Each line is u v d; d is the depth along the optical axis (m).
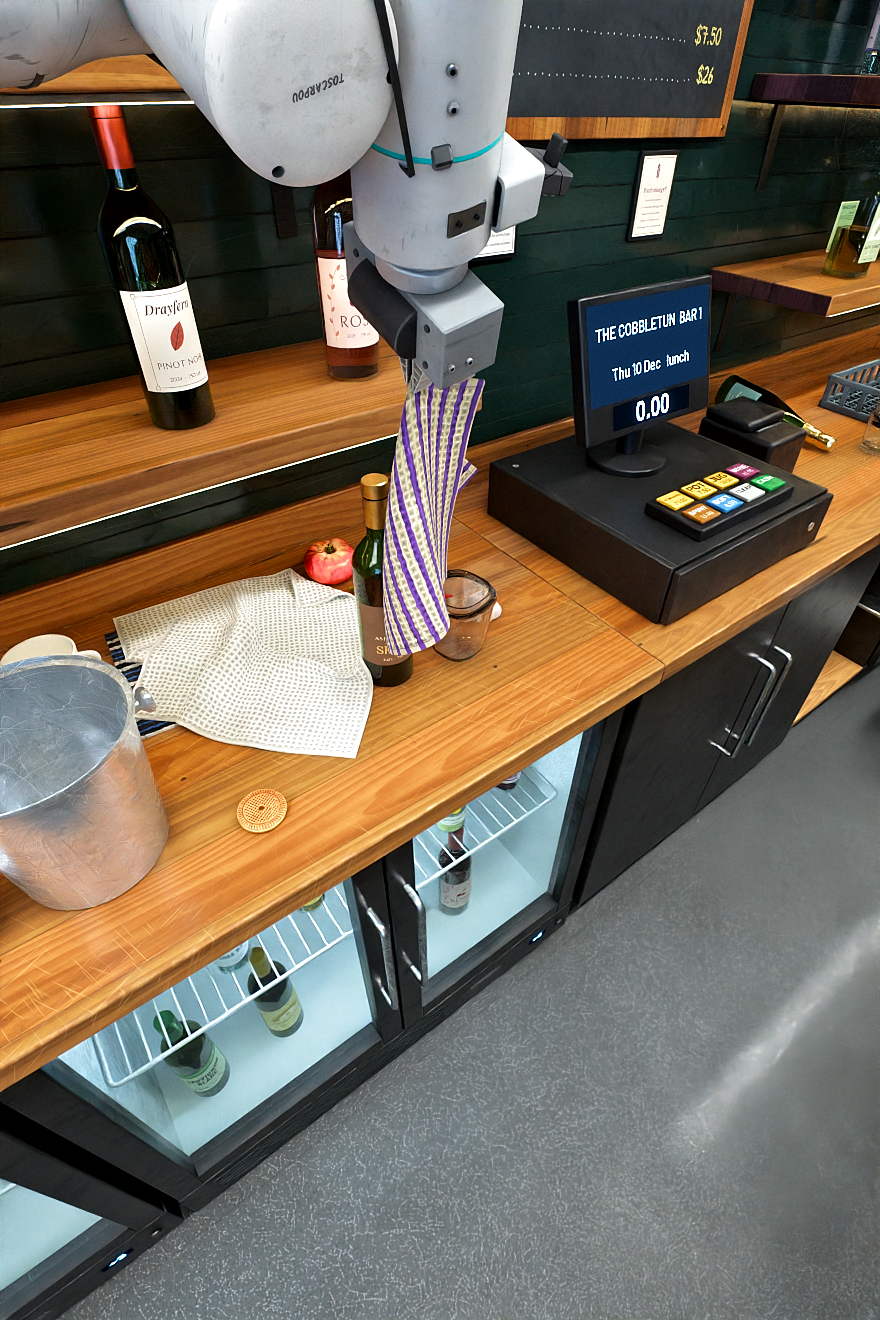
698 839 1.778
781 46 1.216
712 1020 1.430
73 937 0.637
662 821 1.555
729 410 1.359
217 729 0.840
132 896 0.671
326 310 0.795
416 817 0.750
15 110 0.660
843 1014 1.440
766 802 1.872
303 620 1.006
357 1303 1.081
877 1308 1.076
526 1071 1.353
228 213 0.831
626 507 1.078
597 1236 1.152
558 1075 1.348
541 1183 1.210
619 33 0.986
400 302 0.472
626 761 1.163
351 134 0.327
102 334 0.822
